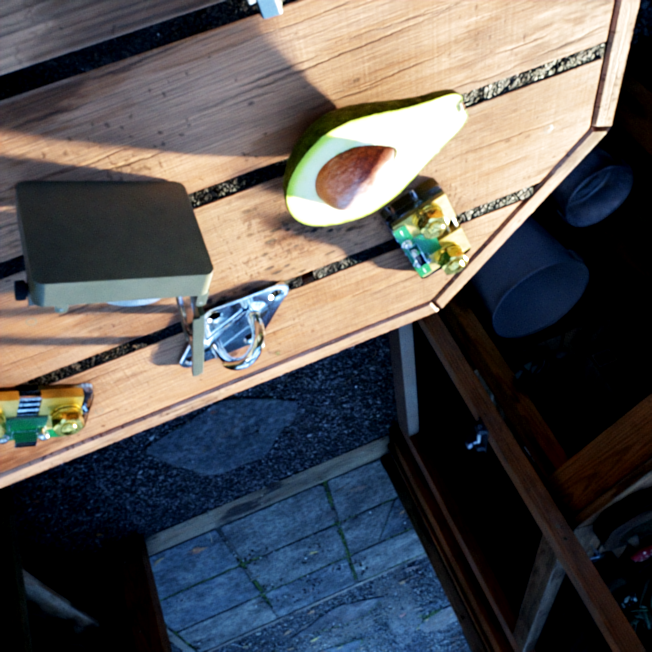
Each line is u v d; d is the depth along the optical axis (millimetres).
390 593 3914
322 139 358
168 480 2198
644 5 1516
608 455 1348
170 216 366
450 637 5257
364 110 361
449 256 487
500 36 394
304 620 3702
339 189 371
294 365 550
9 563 1784
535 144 468
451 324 1796
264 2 233
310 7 340
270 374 547
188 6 319
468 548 2114
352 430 2414
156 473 2161
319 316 517
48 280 319
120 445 1985
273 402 2094
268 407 2104
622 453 1329
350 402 2275
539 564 1443
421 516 2420
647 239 1821
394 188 402
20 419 459
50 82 321
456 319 1740
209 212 409
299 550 2981
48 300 325
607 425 2106
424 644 5104
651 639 1724
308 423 2271
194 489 2306
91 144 350
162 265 345
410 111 366
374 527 3103
